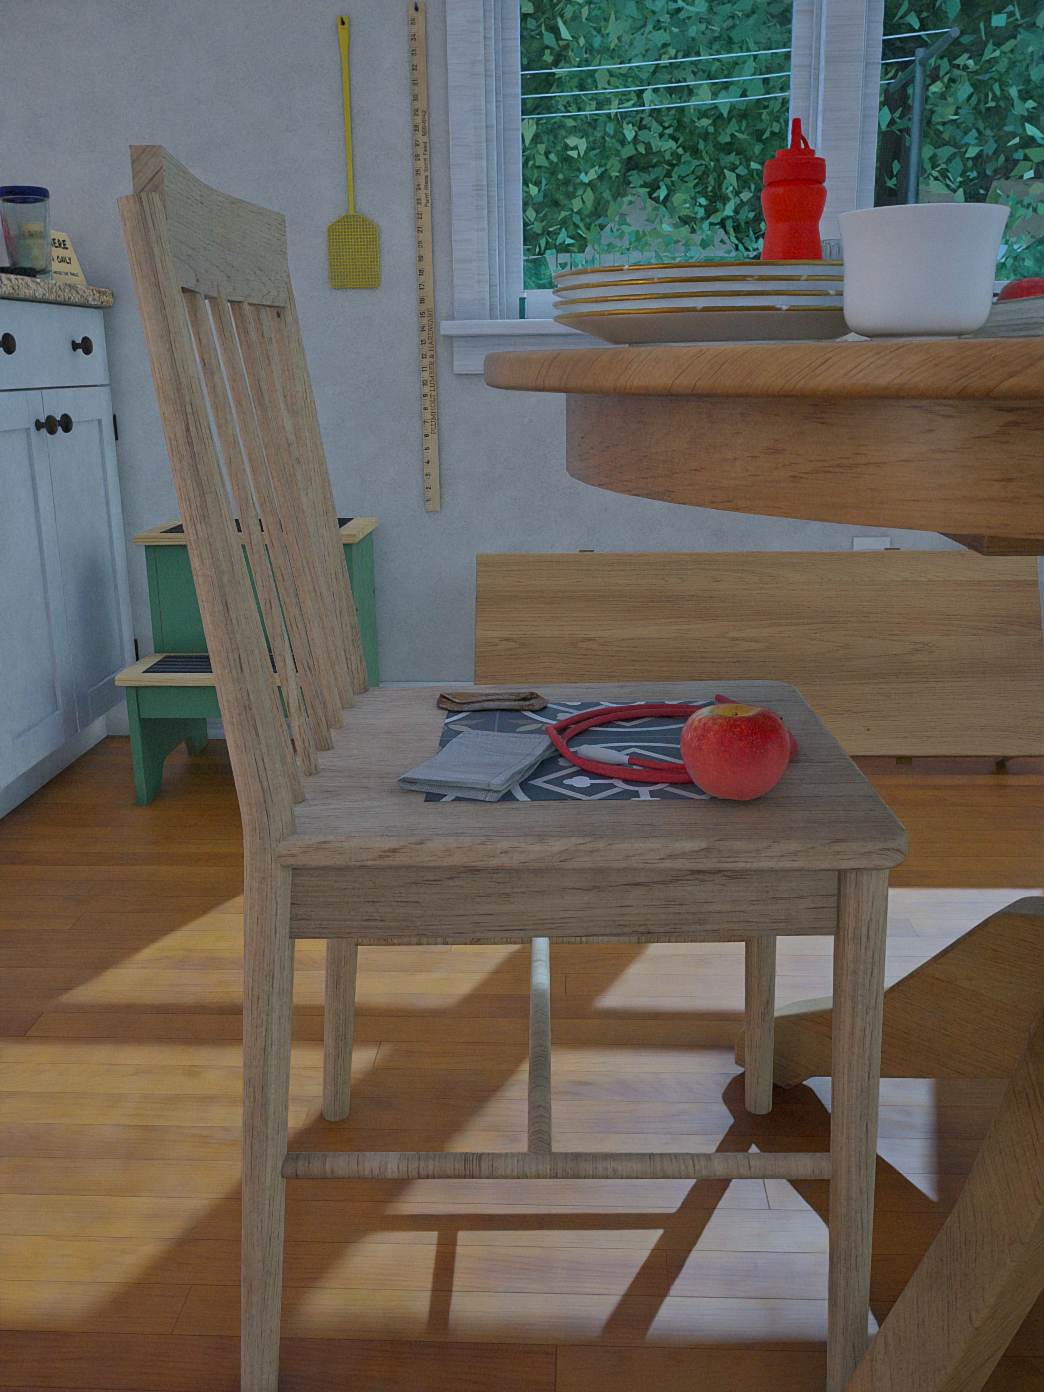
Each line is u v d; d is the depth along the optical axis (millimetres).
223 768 2448
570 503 2503
